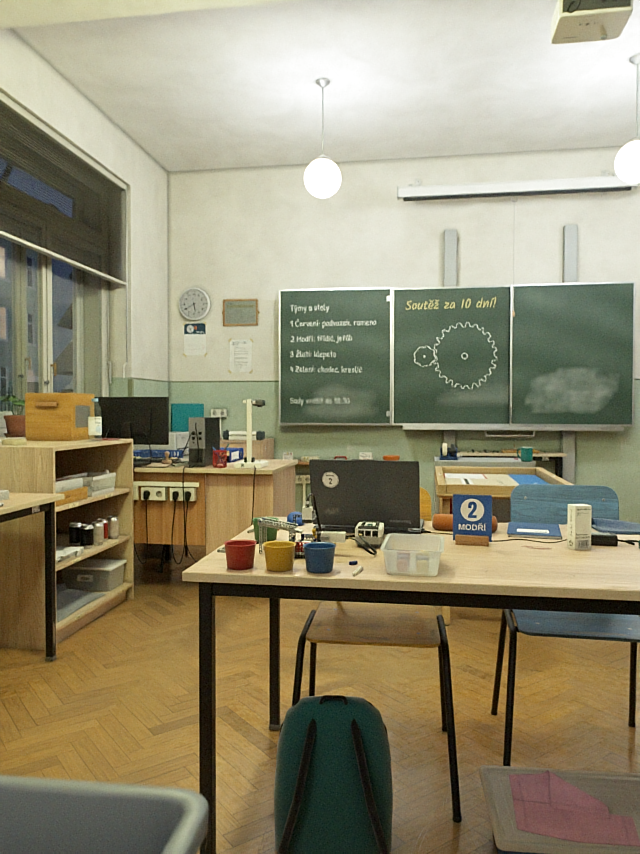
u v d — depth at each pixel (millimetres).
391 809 1623
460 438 5896
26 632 3040
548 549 1781
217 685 2644
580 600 1436
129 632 3267
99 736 2232
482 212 5821
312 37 3977
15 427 3993
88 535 3434
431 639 1872
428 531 1990
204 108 4922
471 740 2209
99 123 4952
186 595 3914
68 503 3192
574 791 1640
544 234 5745
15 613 3046
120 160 5293
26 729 2280
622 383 5551
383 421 5839
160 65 4305
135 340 5582
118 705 2465
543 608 1448
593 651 3020
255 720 2348
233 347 6197
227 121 5144
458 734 2249
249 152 5767
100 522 3533
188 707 2450
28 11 3349
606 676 2738
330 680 2694
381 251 5965
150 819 389
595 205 5675
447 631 3288
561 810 1577
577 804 1598
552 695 2556
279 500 3994
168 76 4447
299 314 5907
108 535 3698
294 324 5914
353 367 5860
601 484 5720
